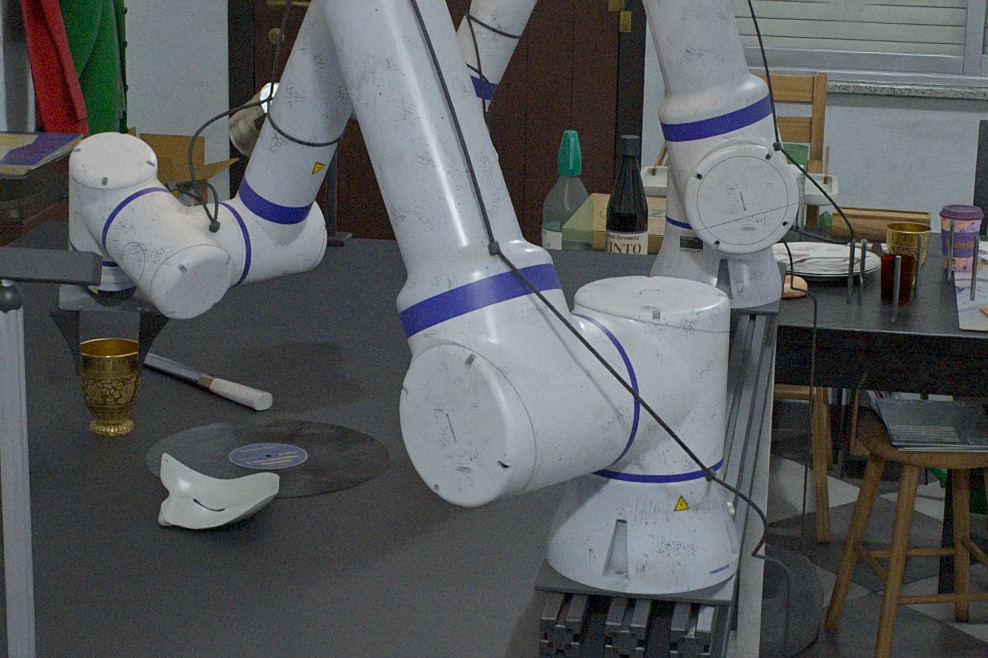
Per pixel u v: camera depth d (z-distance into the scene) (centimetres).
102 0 519.7
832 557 495.0
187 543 250.6
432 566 245.4
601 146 571.2
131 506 261.6
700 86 310.2
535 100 571.0
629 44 562.8
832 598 454.6
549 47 566.8
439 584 240.4
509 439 207.4
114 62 525.2
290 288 358.6
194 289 253.4
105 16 523.0
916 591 476.9
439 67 212.4
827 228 468.3
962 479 446.9
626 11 560.8
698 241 334.2
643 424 220.1
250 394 297.2
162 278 250.7
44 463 275.5
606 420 215.8
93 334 330.9
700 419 225.8
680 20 307.9
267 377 311.8
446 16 219.5
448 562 246.6
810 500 530.1
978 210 430.9
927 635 454.5
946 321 399.4
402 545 251.2
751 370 305.3
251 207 259.0
